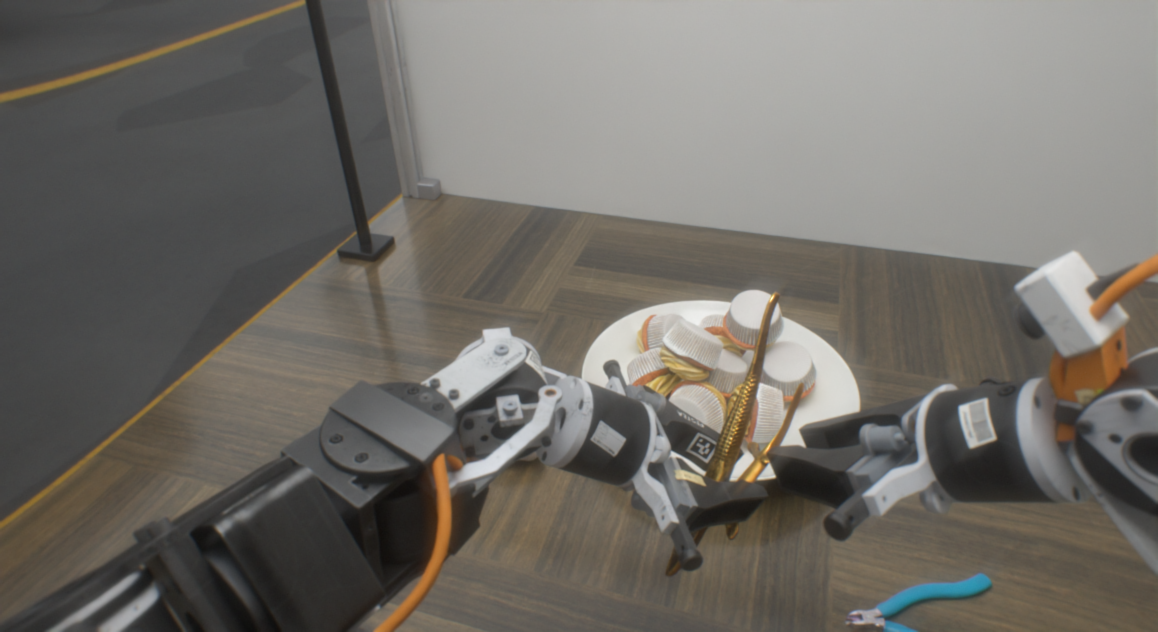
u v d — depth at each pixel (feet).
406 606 1.010
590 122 3.518
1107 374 0.992
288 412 2.547
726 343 2.521
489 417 1.295
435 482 1.060
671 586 1.949
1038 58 2.823
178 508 2.203
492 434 1.337
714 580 1.962
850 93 3.094
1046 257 3.217
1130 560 2.013
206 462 2.358
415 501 1.127
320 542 1.012
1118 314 1.023
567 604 1.910
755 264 3.325
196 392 2.646
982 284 3.153
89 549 2.091
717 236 3.554
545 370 1.502
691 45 3.183
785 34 3.045
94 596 0.851
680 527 1.357
